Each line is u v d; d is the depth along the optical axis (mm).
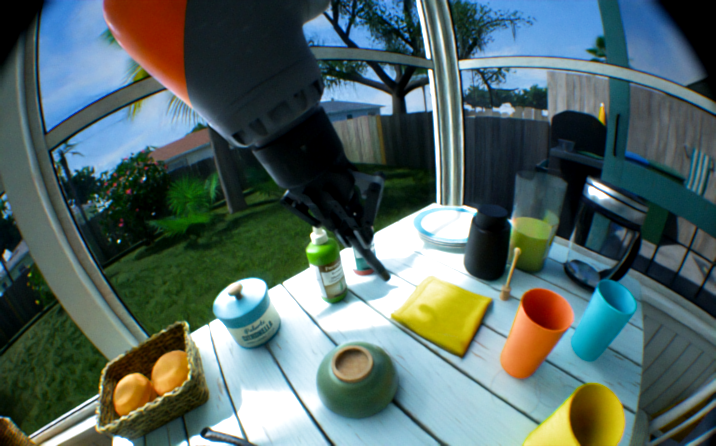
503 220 371
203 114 131
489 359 297
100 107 213
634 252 260
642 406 368
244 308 357
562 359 252
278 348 384
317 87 150
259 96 121
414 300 425
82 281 272
